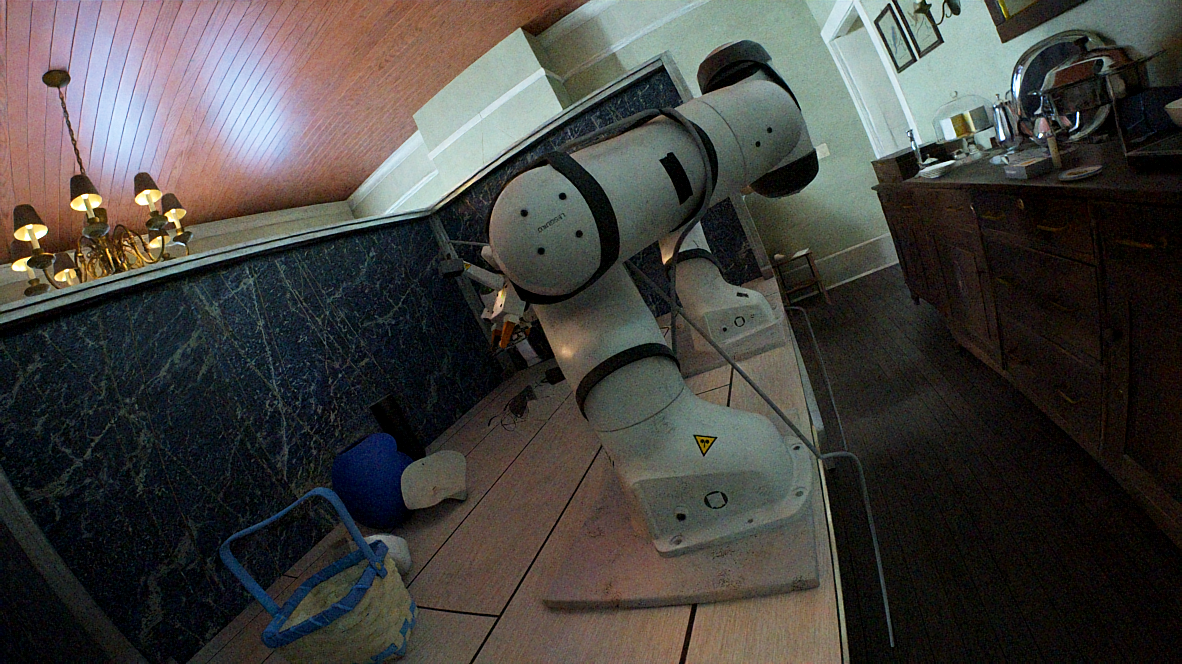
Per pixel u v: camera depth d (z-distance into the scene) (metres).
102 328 0.583
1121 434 0.638
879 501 1.280
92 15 0.919
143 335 0.665
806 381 1.459
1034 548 0.780
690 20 3.137
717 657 0.277
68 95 1.109
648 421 0.396
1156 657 0.402
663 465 0.398
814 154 0.475
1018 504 0.921
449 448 1.212
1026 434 1.109
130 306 0.647
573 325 0.420
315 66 2.272
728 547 0.371
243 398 0.859
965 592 0.811
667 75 1.262
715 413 0.427
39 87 0.961
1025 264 0.918
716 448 0.391
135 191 1.172
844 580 1.074
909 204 1.864
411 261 1.563
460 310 1.736
